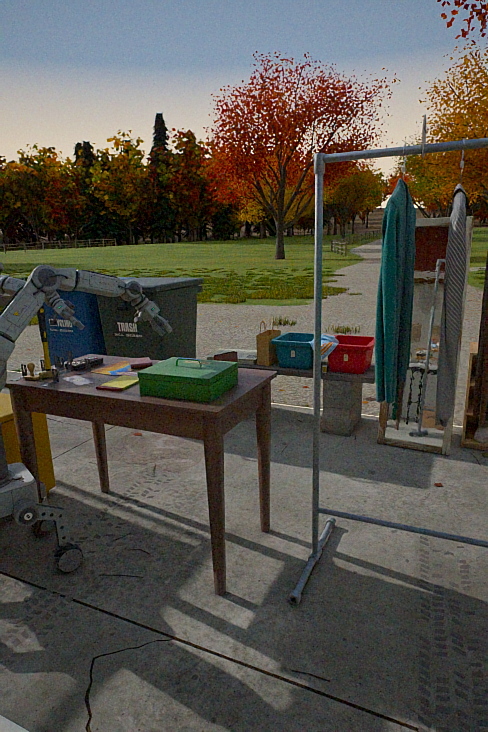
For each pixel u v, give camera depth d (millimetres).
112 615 1766
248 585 1893
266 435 2097
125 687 1473
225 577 1848
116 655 1589
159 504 2501
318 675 1494
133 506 2489
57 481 2778
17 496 1906
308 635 1646
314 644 1609
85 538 2228
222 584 1829
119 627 1705
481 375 1408
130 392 1844
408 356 1867
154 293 3365
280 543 2149
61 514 1984
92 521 2365
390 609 1750
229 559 2052
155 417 1775
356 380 3160
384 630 1657
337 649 1586
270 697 1427
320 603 1789
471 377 3059
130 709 1403
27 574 1996
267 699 1421
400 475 2728
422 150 1463
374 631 1654
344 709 1384
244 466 2894
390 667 1514
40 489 2209
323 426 3344
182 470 2868
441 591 1830
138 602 1821
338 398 3247
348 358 3203
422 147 1456
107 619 1743
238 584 1901
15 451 2375
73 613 1776
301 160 39841
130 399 1761
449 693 1423
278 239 37395
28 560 2085
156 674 1515
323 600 1803
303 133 37061
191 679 1494
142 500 2545
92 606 1810
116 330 3597
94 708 1409
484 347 1346
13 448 2362
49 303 2202
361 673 1496
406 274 1666
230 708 1397
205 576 1952
